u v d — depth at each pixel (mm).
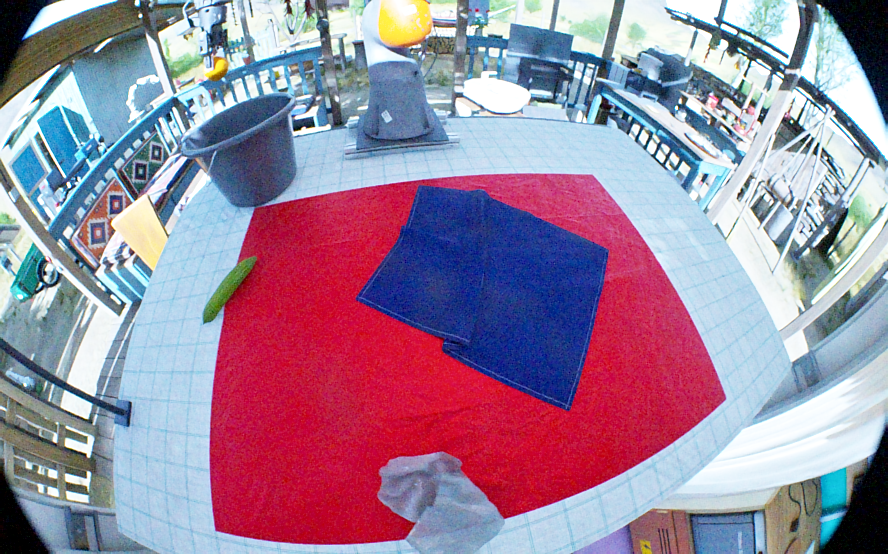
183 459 315
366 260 589
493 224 657
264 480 326
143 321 469
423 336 493
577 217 689
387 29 542
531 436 390
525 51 2354
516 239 631
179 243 622
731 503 341
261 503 302
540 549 277
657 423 380
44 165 1620
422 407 420
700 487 443
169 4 1879
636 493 310
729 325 491
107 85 2048
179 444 330
